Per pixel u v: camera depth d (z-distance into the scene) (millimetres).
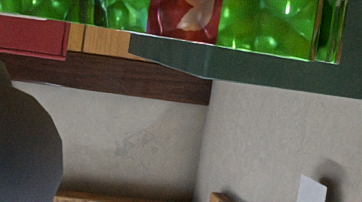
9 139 56
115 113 1286
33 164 57
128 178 1302
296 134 954
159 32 194
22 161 56
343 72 589
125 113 1289
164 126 1306
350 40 587
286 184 964
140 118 1296
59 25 576
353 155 809
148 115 1298
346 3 195
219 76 564
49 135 58
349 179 811
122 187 1301
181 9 192
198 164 1322
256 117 1090
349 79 591
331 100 874
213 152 1253
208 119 1299
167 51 645
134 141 1297
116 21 200
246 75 569
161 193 1317
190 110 1312
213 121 1272
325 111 885
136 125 1295
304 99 944
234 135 1168
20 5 213
